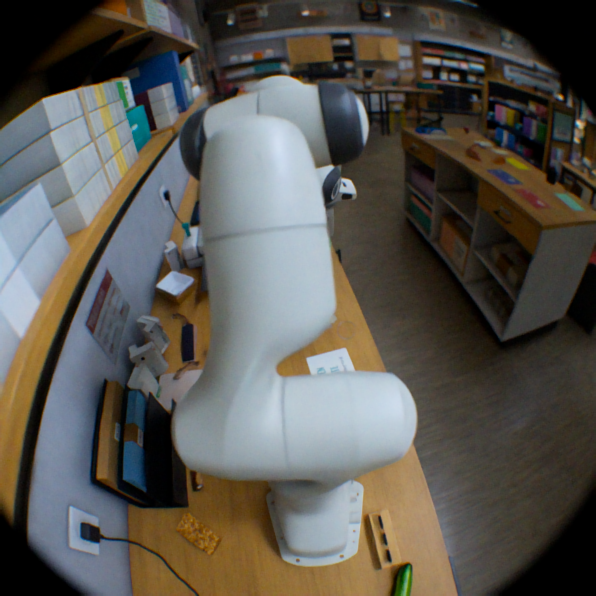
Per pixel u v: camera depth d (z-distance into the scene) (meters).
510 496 1.074
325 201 0.701
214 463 0.277
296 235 0.238
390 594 0.370
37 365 0.194
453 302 2.052
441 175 2.009
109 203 0.372
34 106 0.206
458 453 1.330
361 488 0.539
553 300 1.488
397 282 2.270
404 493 0.522
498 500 1.083
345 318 0.875
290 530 0.437
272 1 4.643
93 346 0.625
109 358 0.685
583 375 1.392
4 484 0.113
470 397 1.537
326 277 0.263
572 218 1.118
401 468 0.562
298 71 6.028
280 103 0.283
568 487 0.959
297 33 5.294
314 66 5.911
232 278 0.243
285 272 0.239
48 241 0.249
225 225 0.236
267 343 0.247
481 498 1.122
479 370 1.643
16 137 0.219
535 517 0.932
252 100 0.290
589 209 1.180
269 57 5.653
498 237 1.781
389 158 4.106
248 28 5.086
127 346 0.795
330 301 0.270
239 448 0.270
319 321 0.260
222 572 0.441
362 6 4.829
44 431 0.385
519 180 1.435
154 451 0.573
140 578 0.416
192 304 1.004
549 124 2.189
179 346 0.882
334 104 0.276
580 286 1.568
